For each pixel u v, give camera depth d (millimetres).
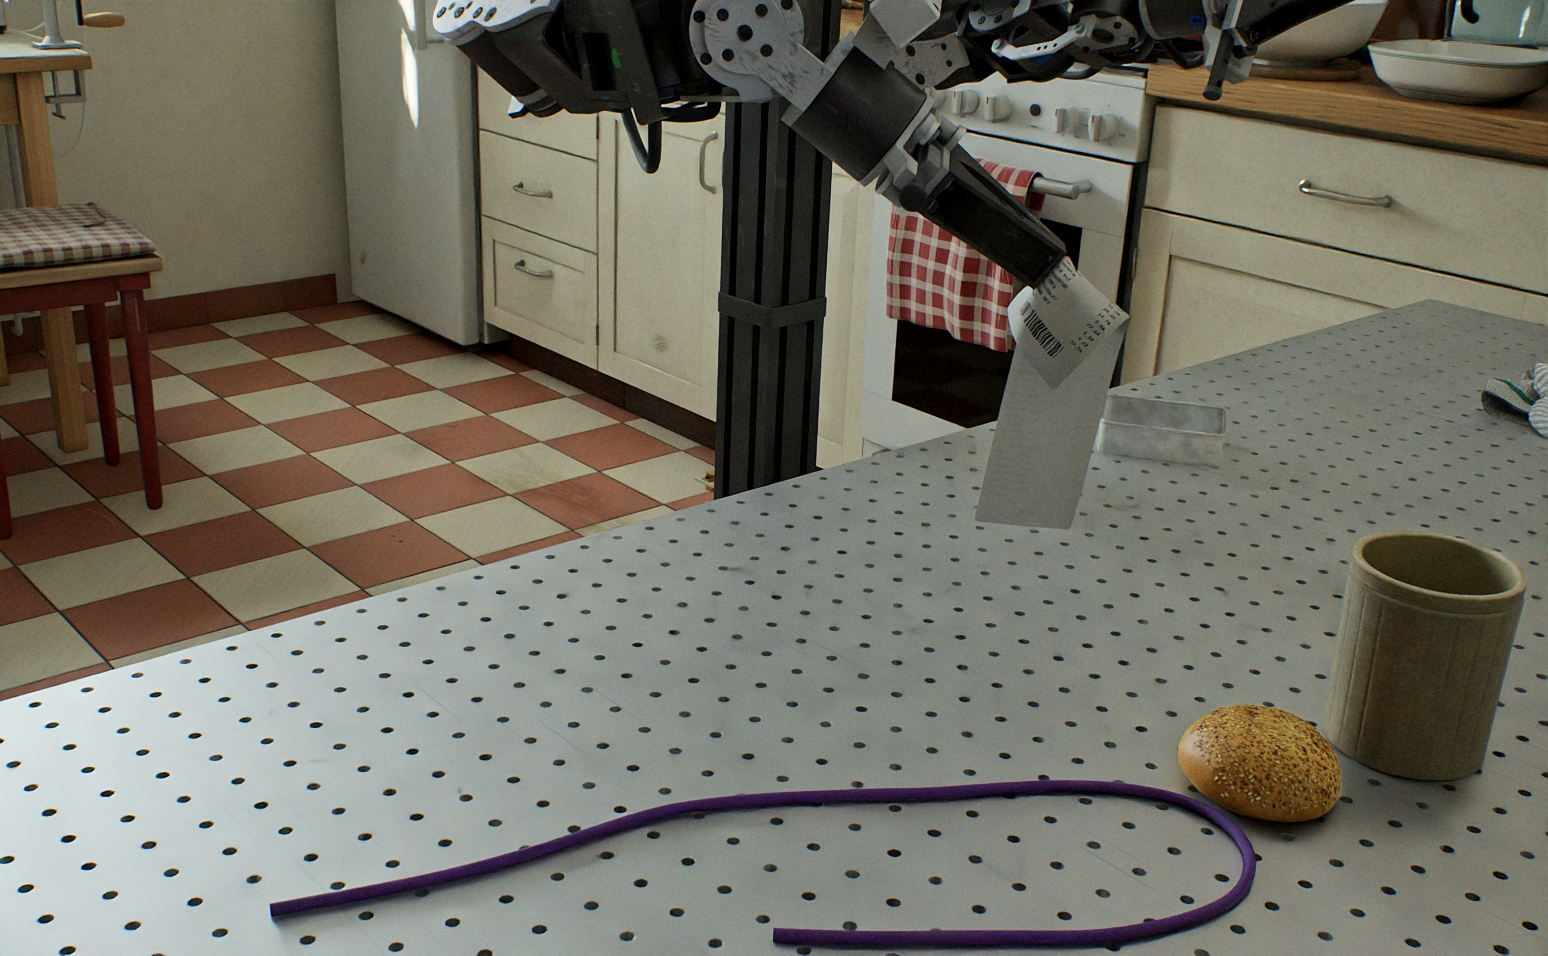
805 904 660
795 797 727
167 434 3162
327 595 2518
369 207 3847
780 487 1094
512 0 886
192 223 3788
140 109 3629
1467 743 764
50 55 2774
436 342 3812
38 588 2505
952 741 787
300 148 3911
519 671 837
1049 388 851
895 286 2462
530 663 846
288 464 3035
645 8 819
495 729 781
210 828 695
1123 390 1327
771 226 1209
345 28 3747
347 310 4040
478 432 3240
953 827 717
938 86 1339
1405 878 693
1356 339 1501
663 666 848
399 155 3679
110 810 704
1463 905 677
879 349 2626
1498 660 751
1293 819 721
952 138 813
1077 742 791
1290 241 2041
